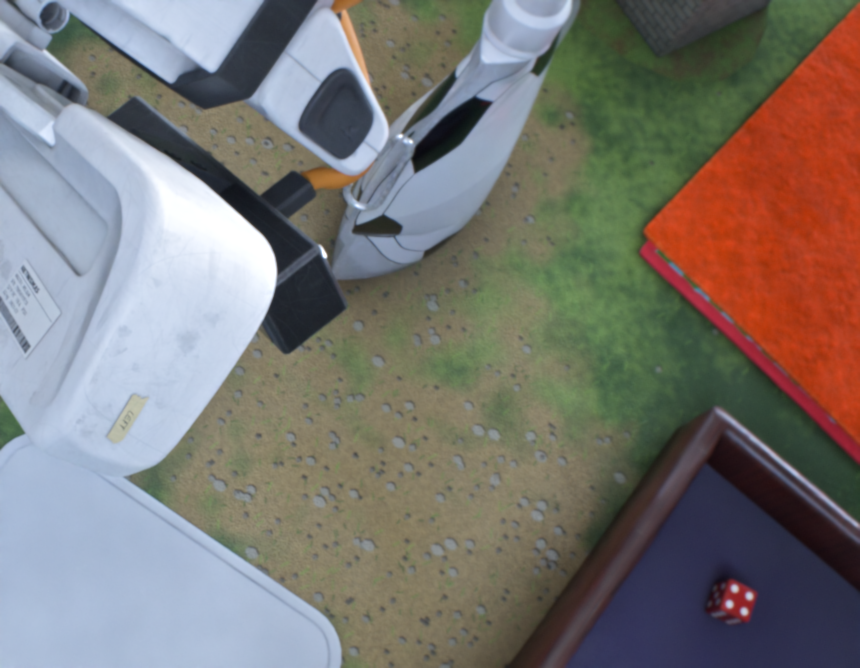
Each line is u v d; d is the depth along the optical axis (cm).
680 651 55.3
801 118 65.1
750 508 57.6
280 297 36.2
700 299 61.6
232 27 32.4
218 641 54.9
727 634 55.7
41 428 30.4
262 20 32.5
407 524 57.3
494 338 60.4
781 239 62.7
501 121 50.9
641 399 59.9
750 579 56.5
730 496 57.7
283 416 58.4
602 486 58.4
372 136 38.6
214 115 63.1
